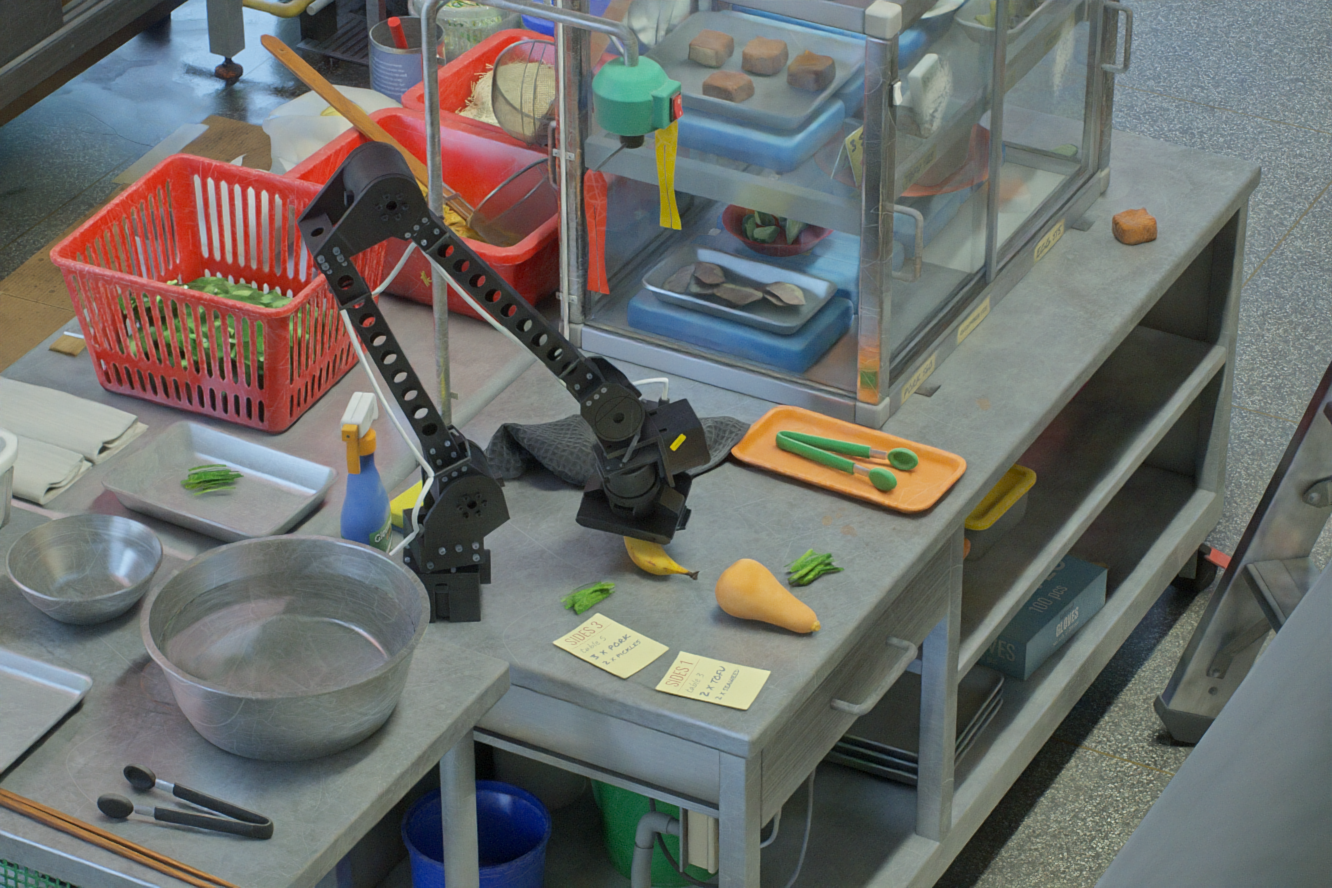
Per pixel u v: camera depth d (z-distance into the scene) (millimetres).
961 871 5114
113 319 4841
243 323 4742
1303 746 291
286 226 4893
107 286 4698
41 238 6546
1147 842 293
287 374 4681
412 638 4075
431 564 4356
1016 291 5025
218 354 4720
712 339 4848
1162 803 301
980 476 4658
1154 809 314
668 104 4272
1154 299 5050
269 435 4741
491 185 5131
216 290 4871
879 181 4563
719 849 4339
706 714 4257
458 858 4337
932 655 4750
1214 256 5372
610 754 4406
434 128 4457
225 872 3934
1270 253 6485
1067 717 5398
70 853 3961
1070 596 5239
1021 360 4881
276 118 5279
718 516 4587
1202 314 5455
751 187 4678
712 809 4364
